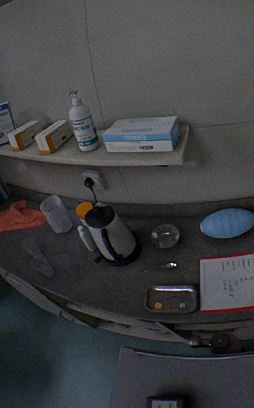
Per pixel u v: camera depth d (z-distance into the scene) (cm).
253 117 73.2
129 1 62.8
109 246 43.7
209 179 76.5
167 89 69.0
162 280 45.7
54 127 55.3
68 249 49.9
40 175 70.9
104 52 64.9
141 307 33.4
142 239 63.8
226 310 34.8
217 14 66.1
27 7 58.4
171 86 68.9
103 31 63.7
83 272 41.4
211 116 71.9
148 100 69.1
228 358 14.6
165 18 64.9
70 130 62.7
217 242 63.7
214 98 70.8
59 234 56.2
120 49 65.3
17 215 55.0
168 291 41.2
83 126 51.5
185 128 67.7
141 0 63.2
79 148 54.1
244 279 46.2
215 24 66.6
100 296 33.5
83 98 66.9
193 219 76.4
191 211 77.2
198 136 72.8
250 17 67.2
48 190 72.6
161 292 40.5
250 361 14.6
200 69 68.7
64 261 43.2
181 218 77.0
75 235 58.6
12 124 53.6
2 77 61.4
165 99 69.5
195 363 14.1
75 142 57.9
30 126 55.9
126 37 64.8
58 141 54.4
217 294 40.9
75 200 72.9
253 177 78.0
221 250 59.8
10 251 34.3
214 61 68.7
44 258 40.3
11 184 70.6
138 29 64.7
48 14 60.2
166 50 66.7
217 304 37.0
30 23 59.7
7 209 55.9
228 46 68.2
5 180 69.9
